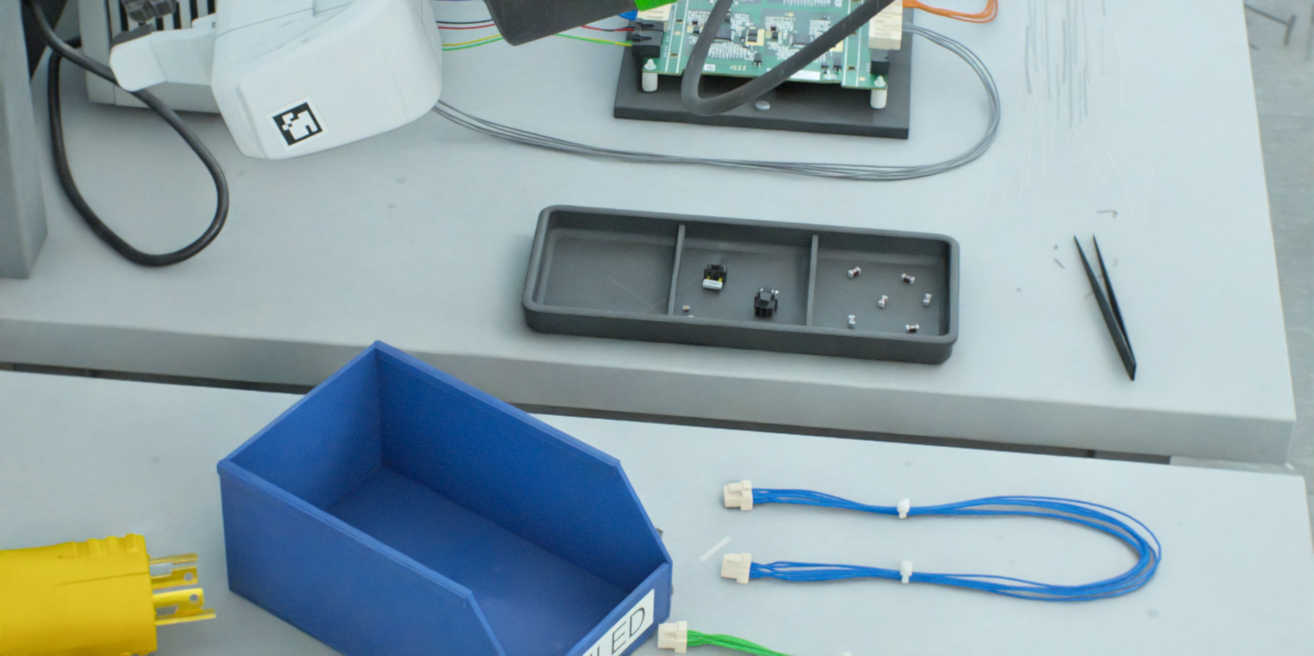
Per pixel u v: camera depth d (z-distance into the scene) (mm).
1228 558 1325
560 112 1590
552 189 1534
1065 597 1302
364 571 1219
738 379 1420
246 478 1237
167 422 1380
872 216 1523
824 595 1299
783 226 1484
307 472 1301
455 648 1207
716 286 1461
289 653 1262
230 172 1539
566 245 1491
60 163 1530
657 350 1431
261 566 1265
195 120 1575
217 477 1350
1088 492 1357
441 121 1581
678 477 1358
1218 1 1696
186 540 1316
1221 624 1291
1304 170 3044
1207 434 1413
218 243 1490
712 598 1295
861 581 1306
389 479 1345
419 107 1048
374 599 1225
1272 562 1323
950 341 1415
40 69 1610
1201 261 1499
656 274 1474
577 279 1469
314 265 1478
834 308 1456
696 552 1319
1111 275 1488
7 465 1353
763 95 1594
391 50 1032
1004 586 1300
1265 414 1405
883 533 1332
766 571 1310
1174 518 1345
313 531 1227
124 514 1329
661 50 1602
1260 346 1446
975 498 1352
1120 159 1569
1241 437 1412
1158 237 1515
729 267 1480
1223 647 1280
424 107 1050
